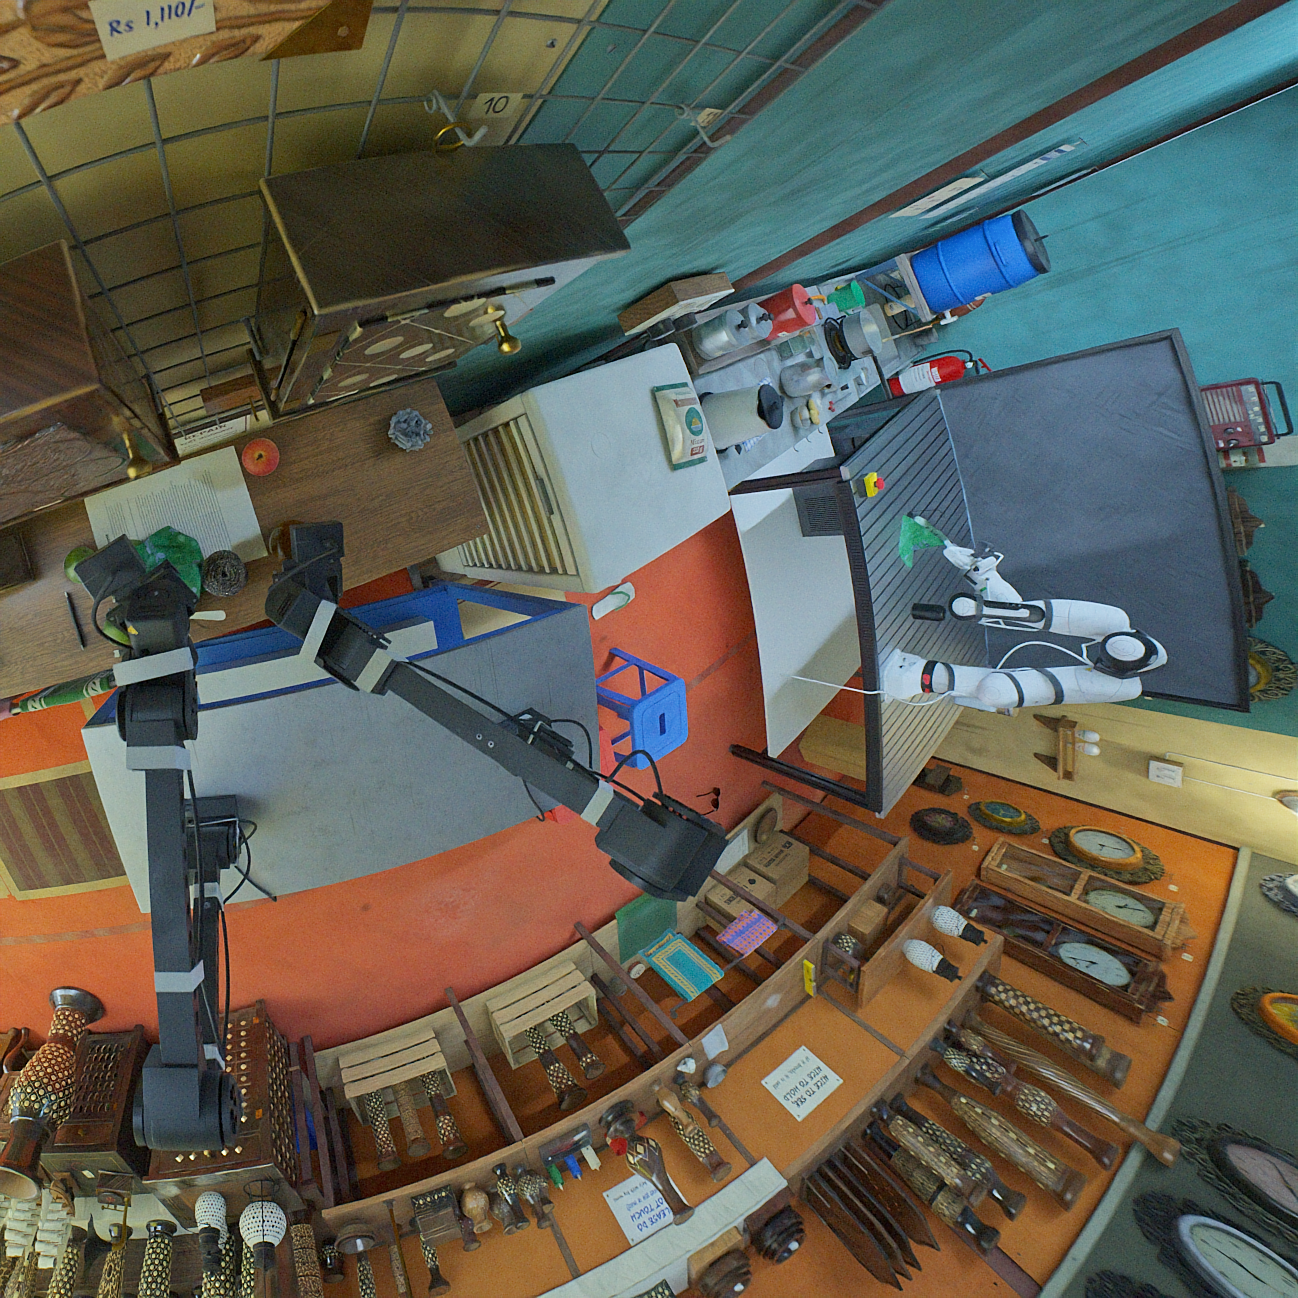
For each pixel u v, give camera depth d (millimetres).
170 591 496
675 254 530
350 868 760
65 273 177
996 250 591
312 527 611
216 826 682
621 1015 1146
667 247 494
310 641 570
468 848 1590
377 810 775
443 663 808
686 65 169
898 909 782
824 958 786
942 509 972
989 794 915
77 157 176
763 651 1478
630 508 830
